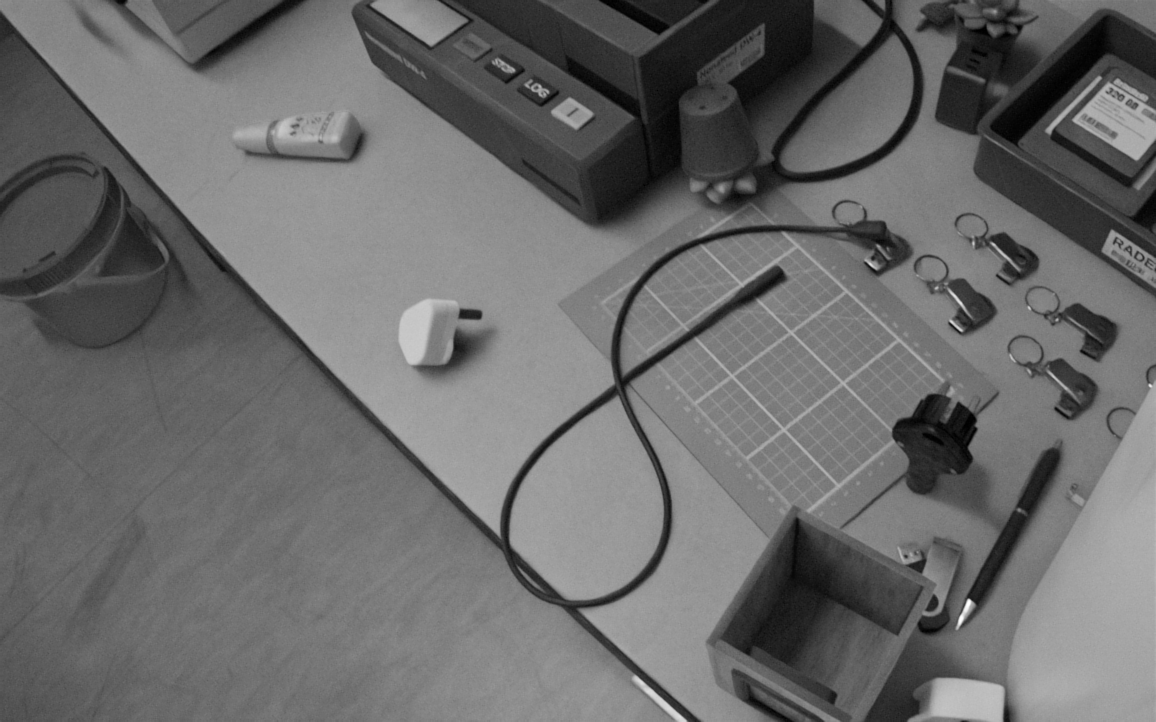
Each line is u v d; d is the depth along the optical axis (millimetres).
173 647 1384
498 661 1404
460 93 635
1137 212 641
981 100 671
